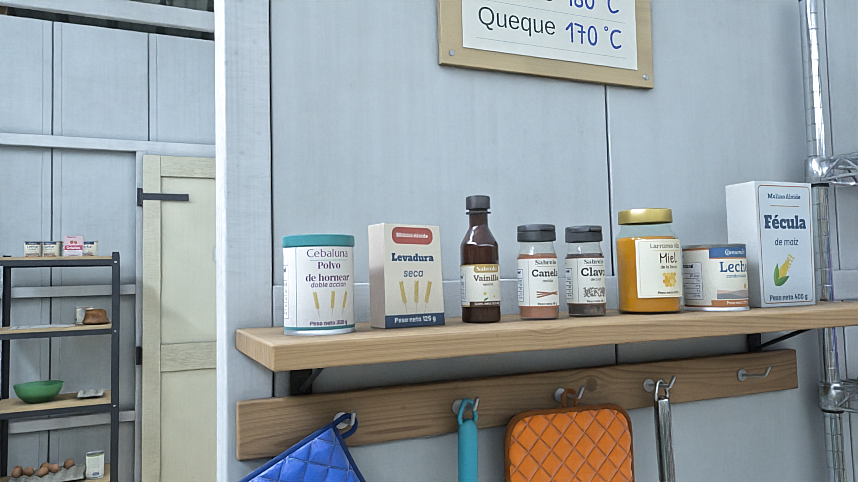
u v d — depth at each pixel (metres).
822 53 1.140
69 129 3.439
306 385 0.707
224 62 0.727
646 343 0.945
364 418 0.746
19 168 3.337
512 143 0.875
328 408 0.730
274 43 0.754
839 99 1.150
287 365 0.534
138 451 3.427
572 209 0.908
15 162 3.332
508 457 0.788
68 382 3.363
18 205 3.325
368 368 0.774
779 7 1.103
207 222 3.609
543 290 0.724
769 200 0.882
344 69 0.786
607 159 0.944
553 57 0.897
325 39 0.779
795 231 0.897
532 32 0.886
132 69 3.580
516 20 0.877
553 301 0.728
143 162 3.485
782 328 0.768
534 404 0.837
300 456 0.684
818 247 1.051
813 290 0.905
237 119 0.728
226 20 0.730
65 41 3.459
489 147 0.860
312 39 0.773
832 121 1.140
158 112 3.619
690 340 0.979
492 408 0.813
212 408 3.558
